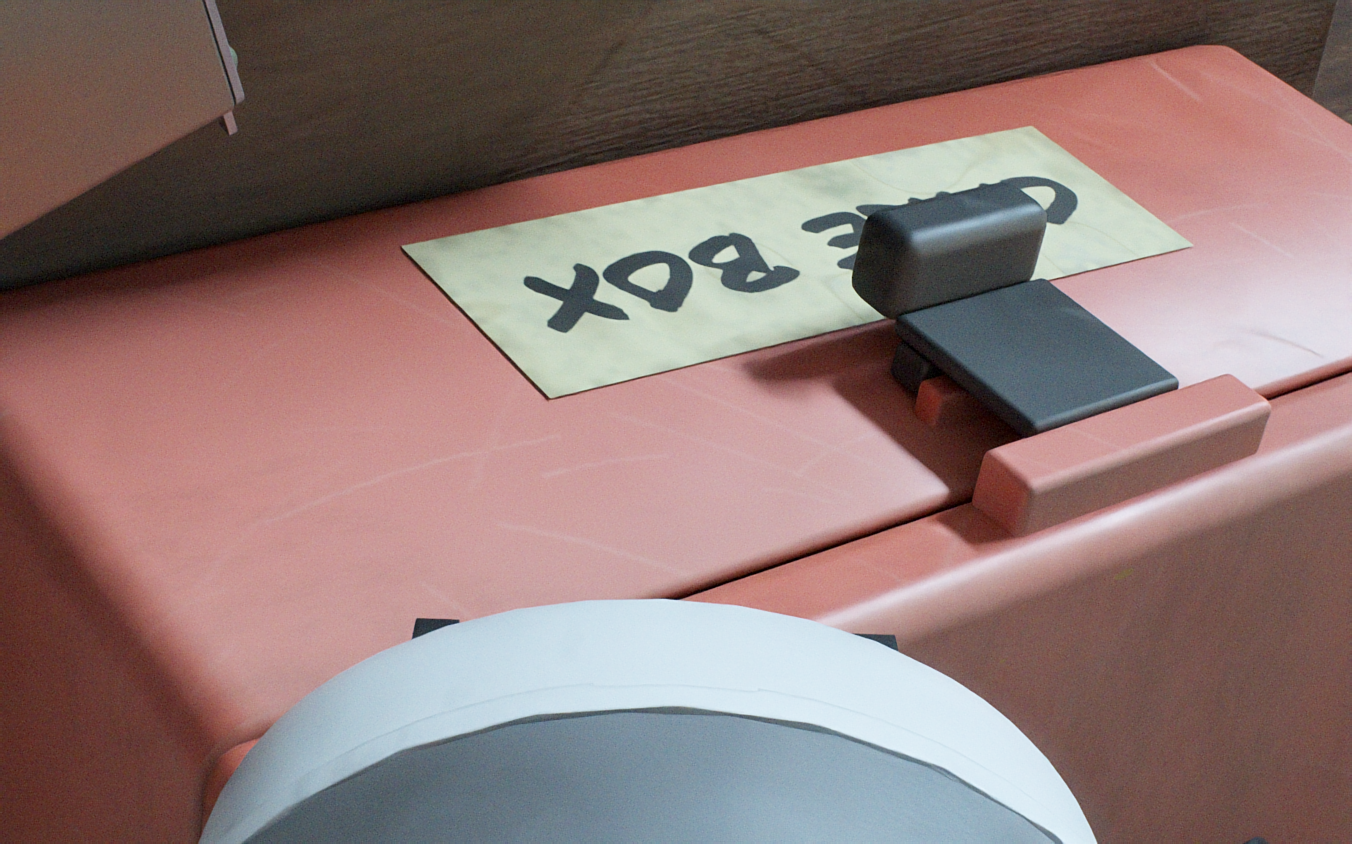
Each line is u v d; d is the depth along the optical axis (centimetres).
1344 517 44.9
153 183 42.4
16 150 36.8
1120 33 56.4
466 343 42.1
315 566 36.6
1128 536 40.8
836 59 51.2
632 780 14.1
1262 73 57.0
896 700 19.0
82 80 36.8
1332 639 47.5
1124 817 46.1
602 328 43.1
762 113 50.7
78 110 37.1
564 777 14.2
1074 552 40.1
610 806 13.8
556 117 47.3
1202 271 48.6
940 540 39.4
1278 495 43.0
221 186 43.4
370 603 36.1
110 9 36.4
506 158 47.2
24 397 38.8
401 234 44.7
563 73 46.8
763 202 47.7
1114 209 49.9
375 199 45.7
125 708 35.1
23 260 41.6
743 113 50.4
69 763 37.5
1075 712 42.7
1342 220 51.5
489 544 37.7
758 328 44.0
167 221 43.1
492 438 40.0
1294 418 44.2
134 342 40.6
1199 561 42.4
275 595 35.9
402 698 18.9
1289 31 60.5
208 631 35.0
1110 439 40.7
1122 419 41.3
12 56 35.8
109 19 36.5
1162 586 42.1
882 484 40.8
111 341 40.5
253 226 44.3
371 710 18.9
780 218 47.3
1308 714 48.7
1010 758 19.3
